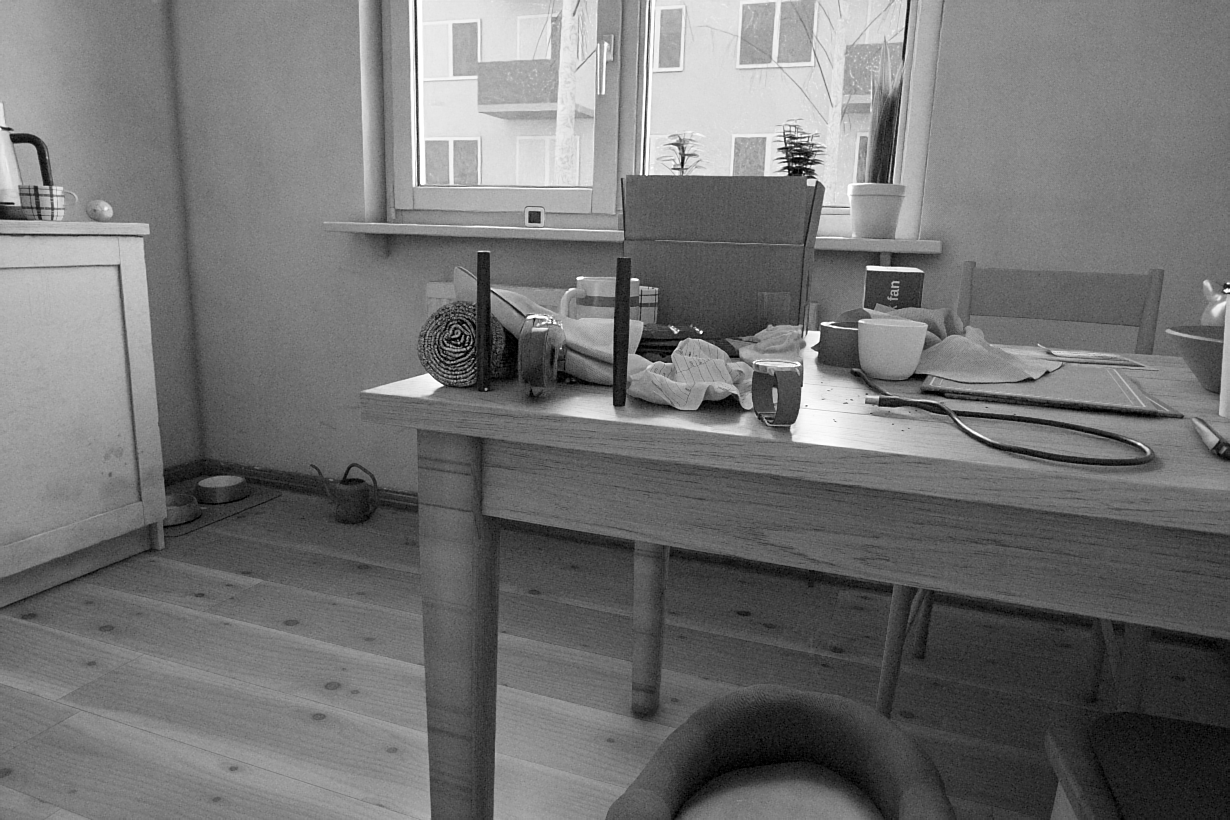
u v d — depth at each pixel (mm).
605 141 2265
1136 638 1218
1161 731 708
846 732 1294
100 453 2027
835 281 2038
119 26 2460
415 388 789
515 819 1260
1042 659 1800
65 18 2307
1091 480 561
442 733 858
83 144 2393
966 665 1764
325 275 2584
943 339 1046
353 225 2353
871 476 614
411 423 754
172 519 2403
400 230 2300
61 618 1841
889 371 911
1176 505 546
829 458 623
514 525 2487
